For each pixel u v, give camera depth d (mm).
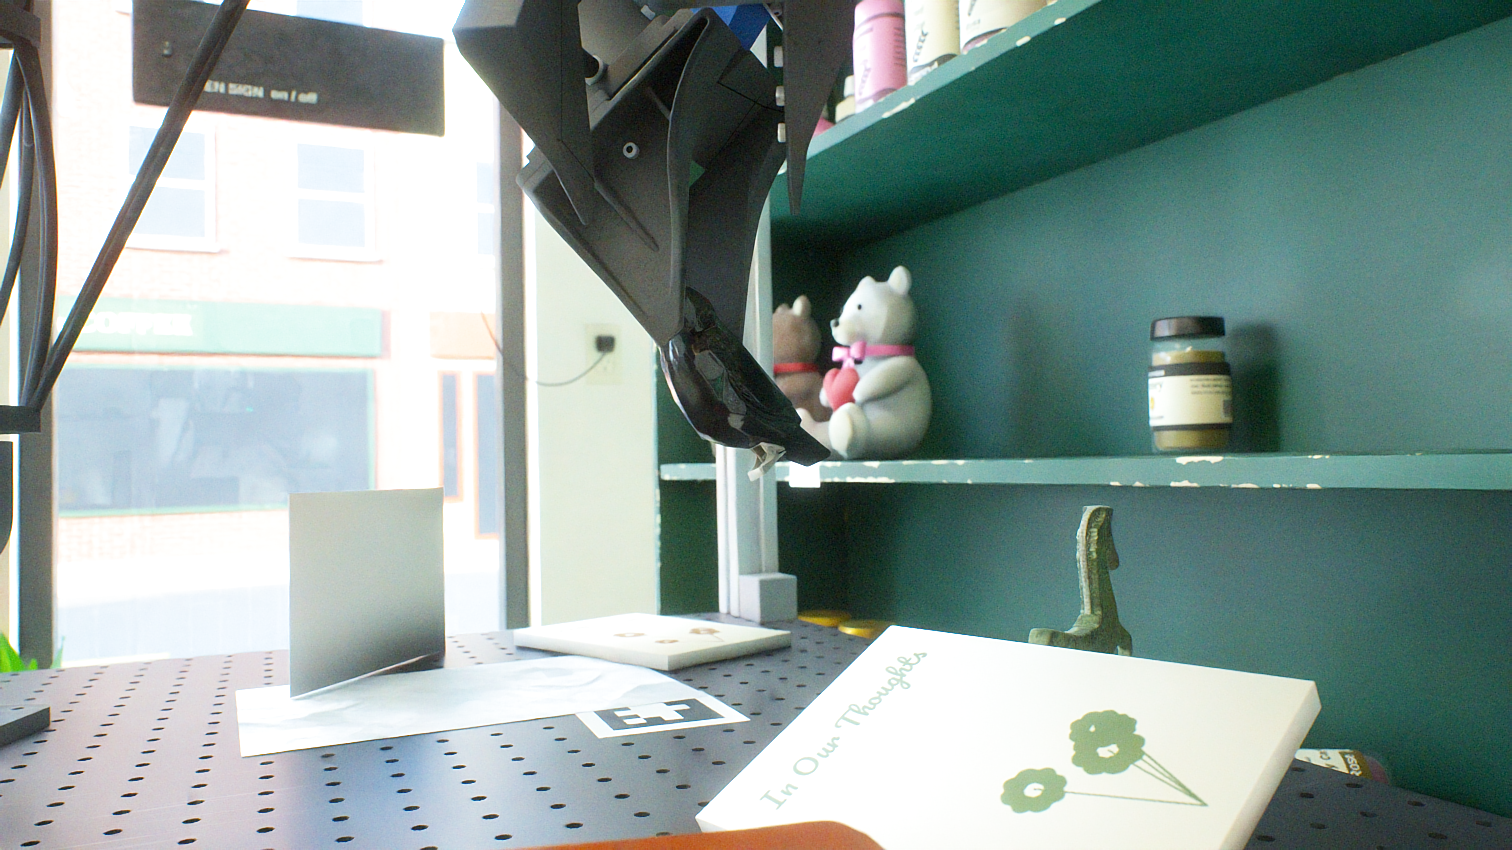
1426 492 810
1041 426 1192
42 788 459
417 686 652
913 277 1412
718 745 503
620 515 2039
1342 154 869
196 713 595
